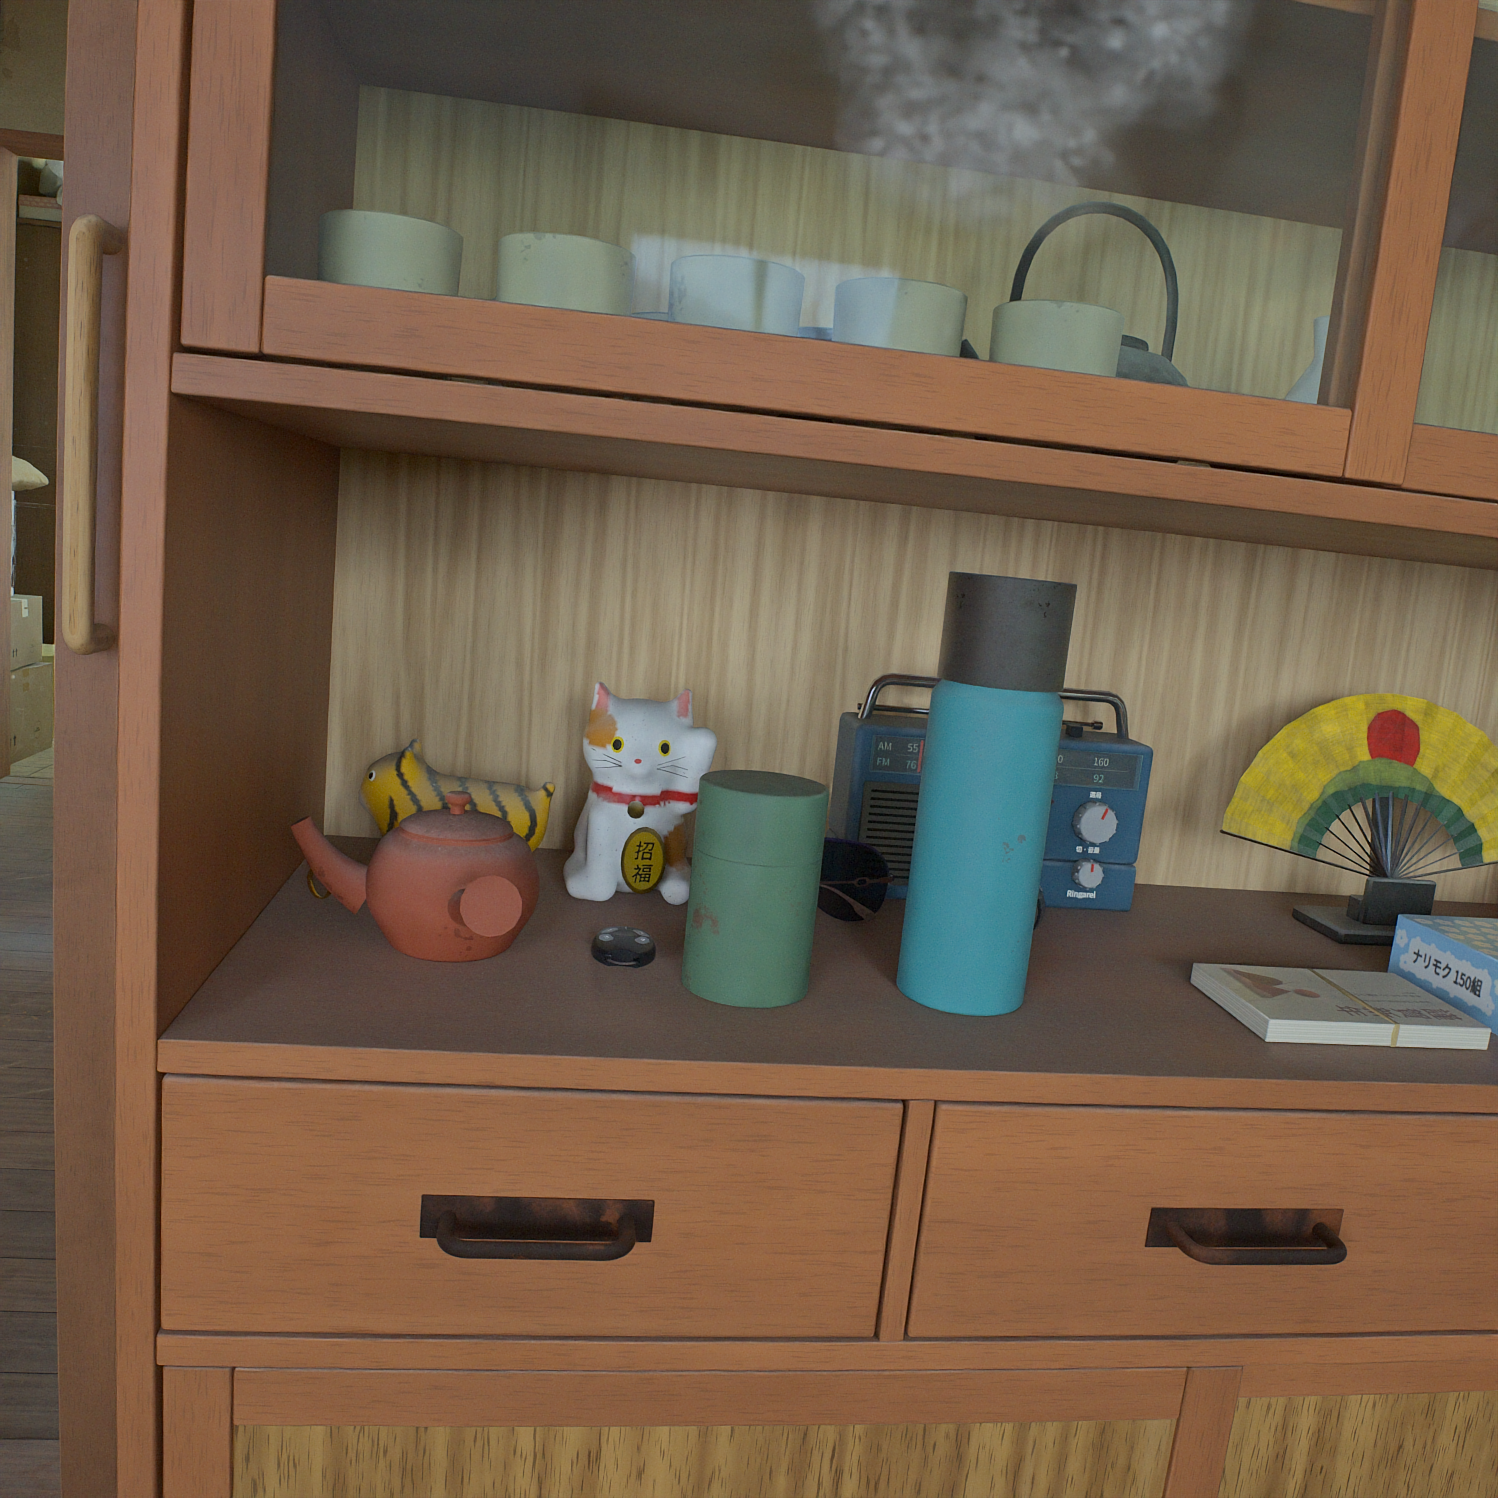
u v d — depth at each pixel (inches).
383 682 38.90
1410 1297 28.57
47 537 181.89
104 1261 42.14
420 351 22.30
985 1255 26.85
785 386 23.26
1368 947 38.13
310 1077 24.18
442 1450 26.29
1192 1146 27.06
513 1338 25.81
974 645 28.04
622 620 39.56
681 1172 25.56
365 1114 24.45
